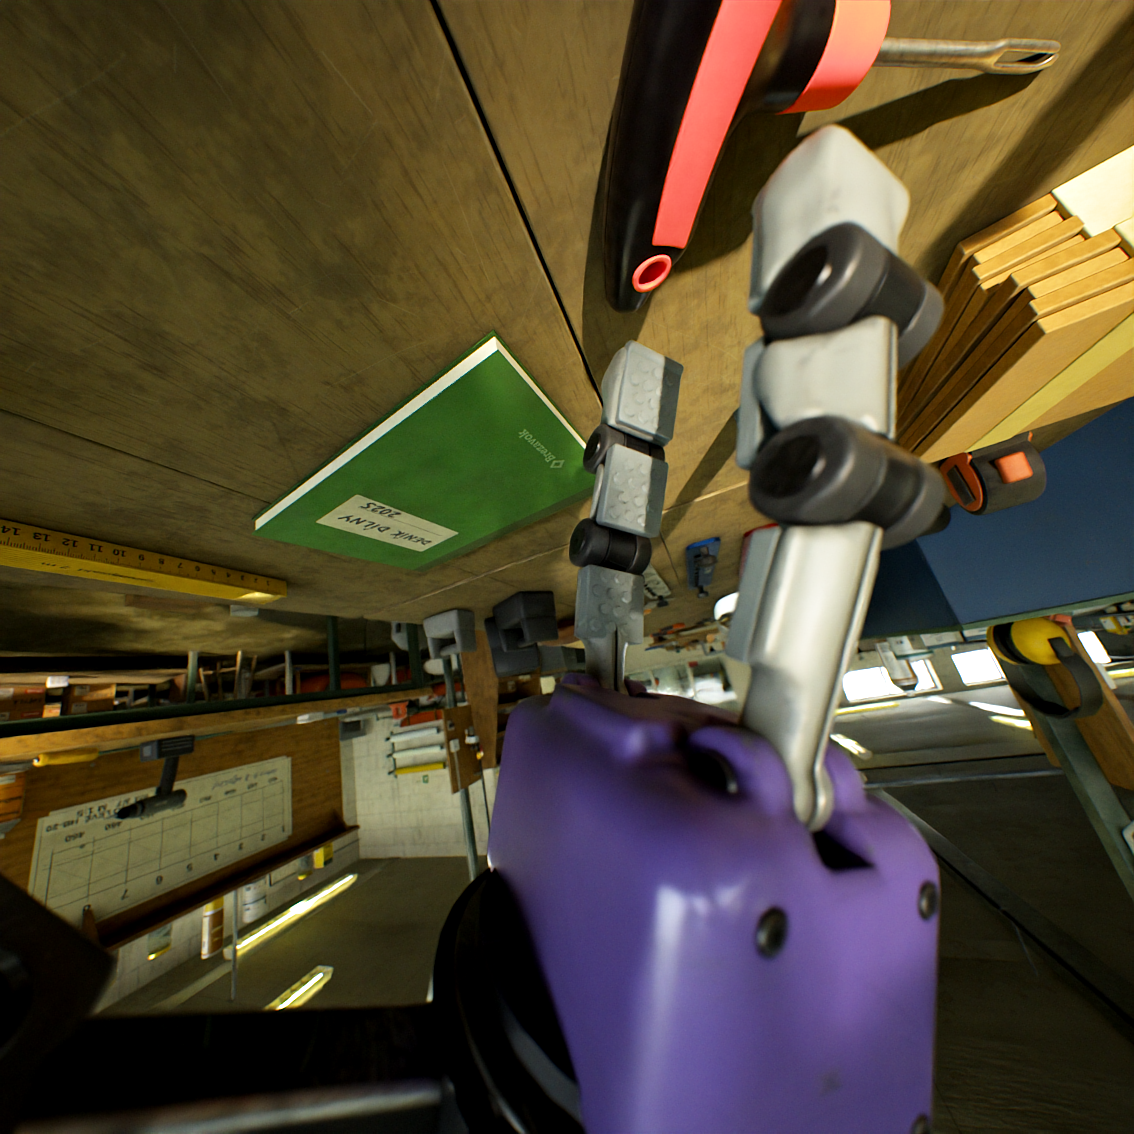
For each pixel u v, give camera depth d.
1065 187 0.144
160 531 0.245
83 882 1.285
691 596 0.934
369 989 3.276
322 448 0.202
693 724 0.055
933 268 0.169
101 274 0.114
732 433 0.266
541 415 0.194
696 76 0.080
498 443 0.208
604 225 0.115
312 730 2.138
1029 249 0.147
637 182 0.098
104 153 0.092
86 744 0.902
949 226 0.152
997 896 2.875
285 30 0.081
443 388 0.170
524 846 0.064
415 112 0.096
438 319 0.148
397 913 4.461
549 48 0.090
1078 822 3.553
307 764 2.060
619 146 0.095
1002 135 0.126
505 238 0.126
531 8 0.084
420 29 0.084
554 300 0.150
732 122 0.089
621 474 0.089
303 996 3.056
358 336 0.148
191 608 1.647
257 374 0.155
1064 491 0.669
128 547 0.253
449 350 0.161
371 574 0.387
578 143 0.107
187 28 0.079
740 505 0.404
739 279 0.156
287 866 5.579
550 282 0.147
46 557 0.221
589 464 0.099
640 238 0.110
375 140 0.099
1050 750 1.381
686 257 0.143
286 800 1.915
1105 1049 1.825
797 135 0.115
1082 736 1.235
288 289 0.128
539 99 0.098
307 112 0.092
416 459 0.207
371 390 0.173
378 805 6.611
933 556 0.729
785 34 0.081
